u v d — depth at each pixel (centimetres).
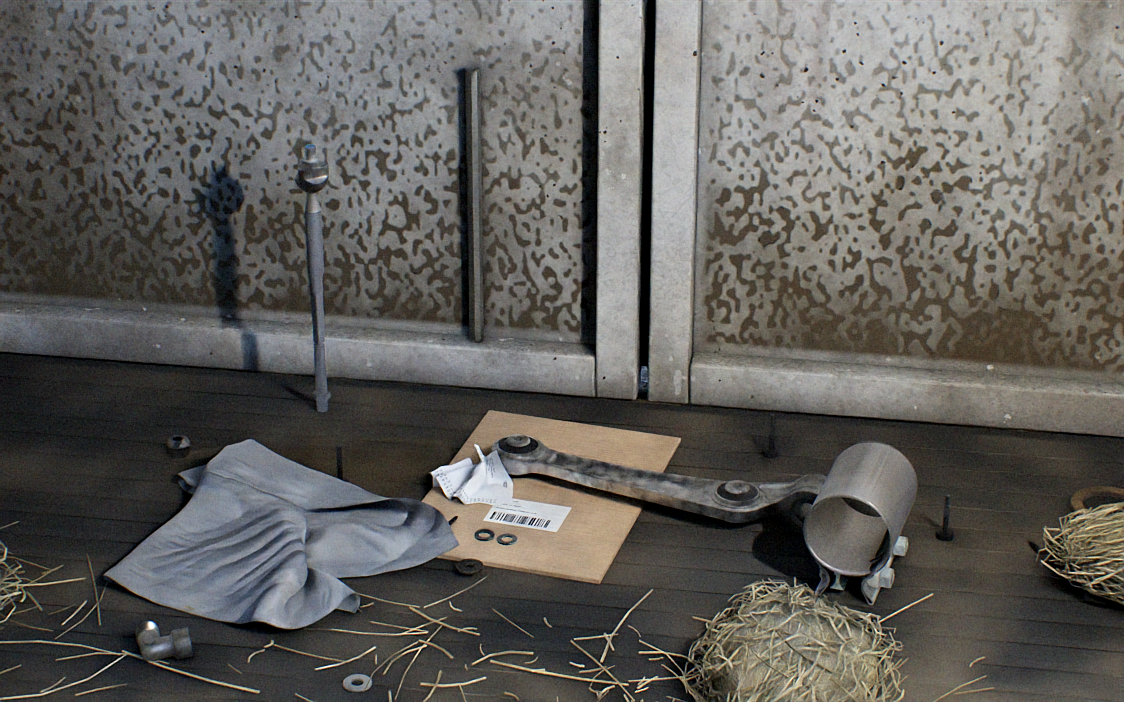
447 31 249.6
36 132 261.9
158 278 267.3
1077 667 213.7
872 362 258.5
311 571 224.4
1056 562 227.4
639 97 246.5
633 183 250.6
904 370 257.6
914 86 244.5
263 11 251.8
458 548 230.5
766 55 245.4
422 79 252.4
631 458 247.0
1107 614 221.9
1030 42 240.7
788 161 250.1
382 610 221.5
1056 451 250.3
